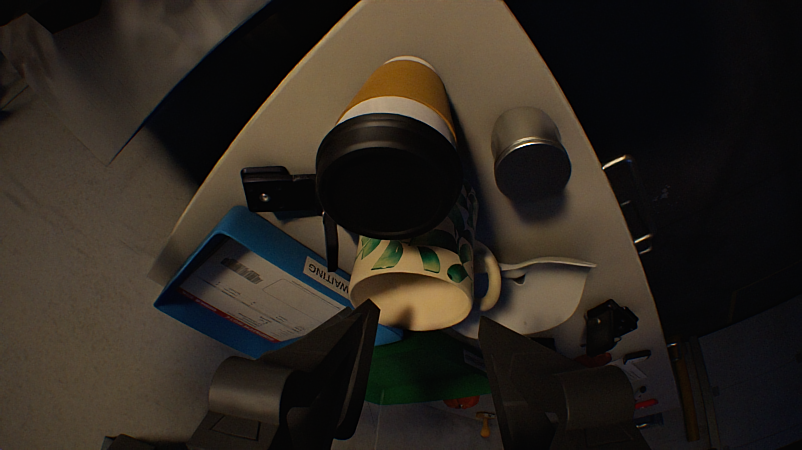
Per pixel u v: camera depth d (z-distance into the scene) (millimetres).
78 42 241
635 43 893
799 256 1506
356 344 135
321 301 442
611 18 852
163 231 596
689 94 971
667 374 633
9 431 241
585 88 1061
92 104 307
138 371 462
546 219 294
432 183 139
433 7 173
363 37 191
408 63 179
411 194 144
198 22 241
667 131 1113
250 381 72
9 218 348
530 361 96
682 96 986
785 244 1447
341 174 137
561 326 453
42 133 426
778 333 1861
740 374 1991
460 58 196
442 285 272
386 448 797
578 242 313
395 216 156
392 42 192
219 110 803
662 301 2071
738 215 1358
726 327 2306
